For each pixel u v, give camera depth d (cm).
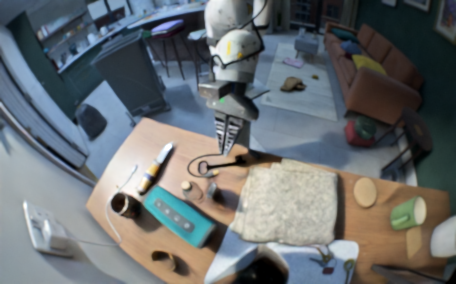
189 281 21.4
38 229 8.5
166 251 25.1
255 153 38.8
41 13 86.8
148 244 27.3
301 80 159.1
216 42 29.2
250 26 40.0
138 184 38.2
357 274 13.9
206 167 39.1
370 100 93.3
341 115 129.5
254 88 60.1
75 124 188.8
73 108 171.5
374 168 87.5
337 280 15.1
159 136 48.8
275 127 132.4
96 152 141.4
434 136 38.4
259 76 185.6
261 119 140.4
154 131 50.5
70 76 186.7
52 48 145.2
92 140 155.4
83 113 136.0
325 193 27.1
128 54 102.6
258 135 129.6
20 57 54.3
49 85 120.5
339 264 17.6
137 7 312.0
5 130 13.9
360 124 95.4
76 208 29.7
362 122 96.2
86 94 237.3
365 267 14.1
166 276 22.0
